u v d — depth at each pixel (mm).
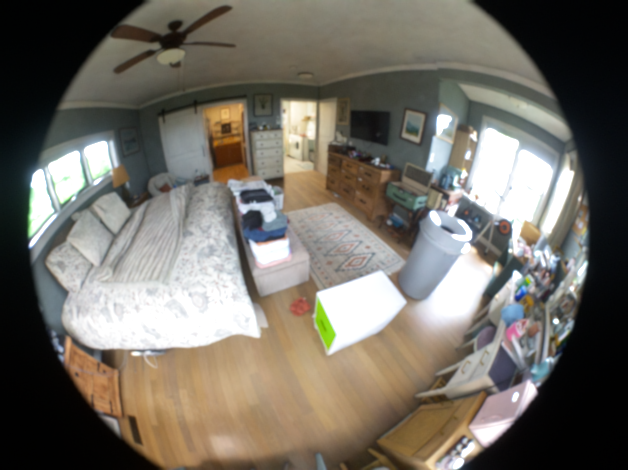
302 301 1445
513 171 1272
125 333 502
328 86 3113
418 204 1851
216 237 1140
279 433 537
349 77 2443
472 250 2022
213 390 729
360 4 420
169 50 436
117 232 1065
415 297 1437
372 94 2203
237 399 716
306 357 1056
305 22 772
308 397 790
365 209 2664
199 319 716
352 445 442
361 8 470
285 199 3210
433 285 1278
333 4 471
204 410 567
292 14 630
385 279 1045
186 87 2042
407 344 1073
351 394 795
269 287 1386
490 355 343
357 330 815
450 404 328
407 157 2116
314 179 4209
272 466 285
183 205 1358
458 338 983
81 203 684
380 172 2122
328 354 1047
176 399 552
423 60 1057
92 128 622
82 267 492
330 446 453
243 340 1129
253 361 994
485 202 1932
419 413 463
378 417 607
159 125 2300
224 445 363
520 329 263
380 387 810
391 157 2394
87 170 749
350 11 539
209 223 1244
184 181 2754
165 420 343
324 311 894
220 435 429
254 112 3224
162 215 1321
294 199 3214
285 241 1255
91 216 694
